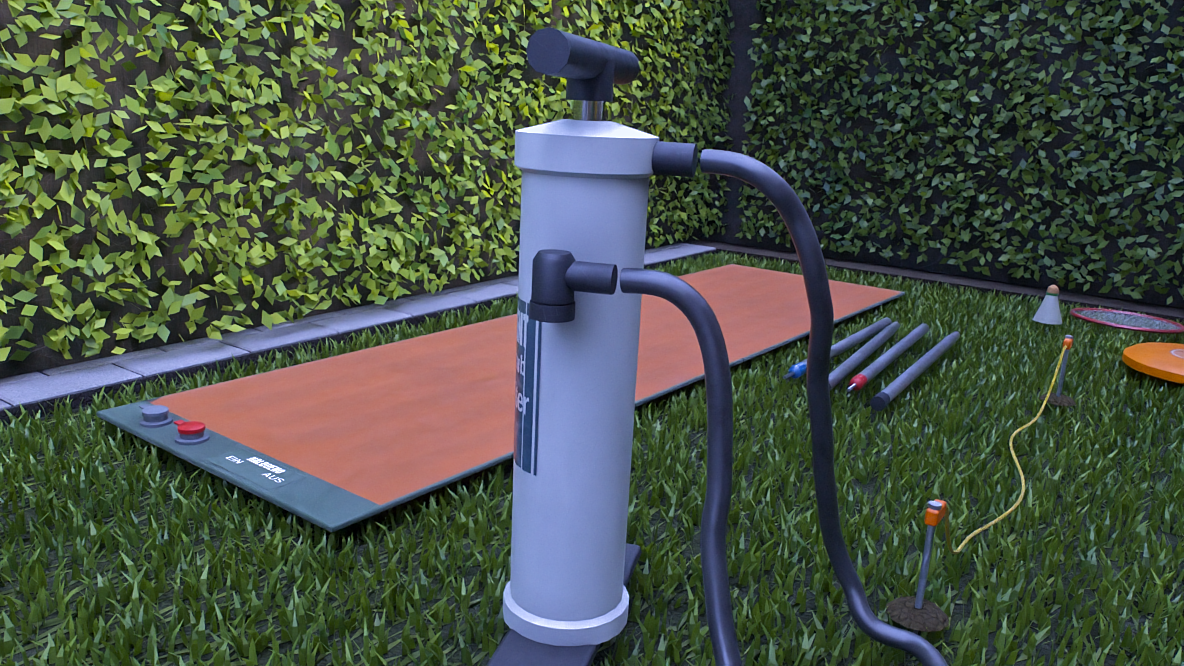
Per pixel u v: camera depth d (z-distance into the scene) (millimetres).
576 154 657
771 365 1752
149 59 1493
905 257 2782
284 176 1651
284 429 1215
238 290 1717
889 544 1044
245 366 1609
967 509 1167
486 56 2156
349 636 835
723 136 3107
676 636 862
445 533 991
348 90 1842
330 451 1149
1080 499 1164
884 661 794
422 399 1361
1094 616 888
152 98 1510
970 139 2660
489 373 1506
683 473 1176
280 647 813
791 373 1589
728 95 3040
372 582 916
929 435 1374
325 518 978
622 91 2652
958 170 2638
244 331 1735
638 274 636
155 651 751
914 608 863
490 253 2263
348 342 1797
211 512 1046
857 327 2133
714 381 629
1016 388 1634
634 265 706
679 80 2906
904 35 2711
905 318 2242
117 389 1419
